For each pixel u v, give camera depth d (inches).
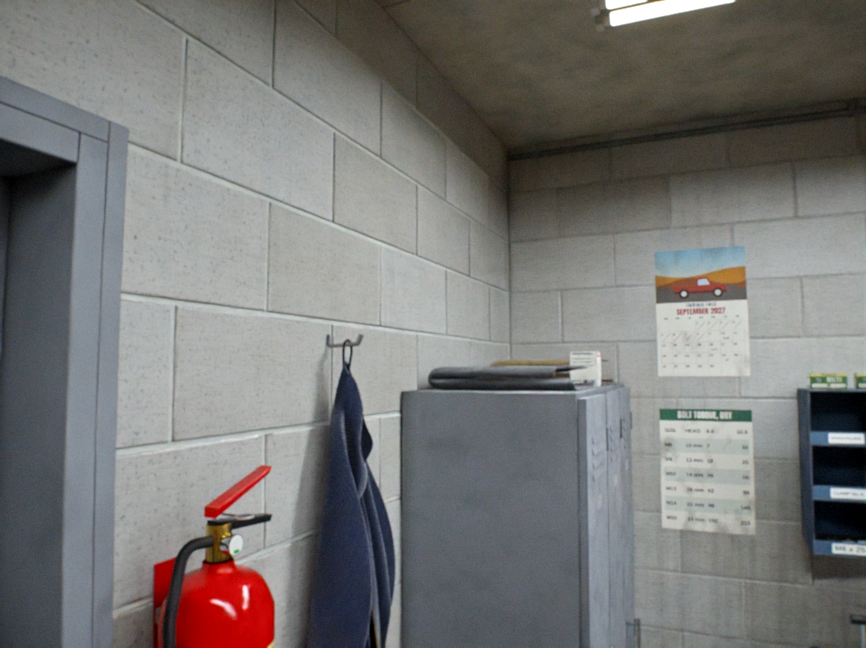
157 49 33.11
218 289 37.01
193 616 28.14
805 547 76.10
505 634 53.06
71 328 27.51
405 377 60.16
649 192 87.18
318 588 41.54
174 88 34.20
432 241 67.58
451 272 72.63
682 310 84.14
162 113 33.36
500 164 92.75
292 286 43.87
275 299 42.03
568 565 51.33
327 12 49.34
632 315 86.96
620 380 86.99
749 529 78.76
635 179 88.28
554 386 56.73
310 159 46.50
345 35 51.85
